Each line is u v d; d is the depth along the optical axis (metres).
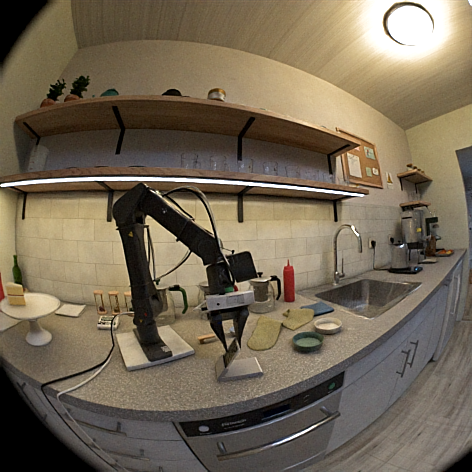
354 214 1.297
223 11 0.686
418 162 1.966
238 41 0.966
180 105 0.648
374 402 0.480
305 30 0.875
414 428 0.344
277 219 1.016
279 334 0.534
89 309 0.499
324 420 0.285
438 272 0.885
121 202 0.388
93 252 0.592
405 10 0.464
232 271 0.429
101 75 0.615
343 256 1.204
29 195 0.400
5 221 0.236
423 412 0.434
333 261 1.088
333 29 0.836
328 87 1.410
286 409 0.297
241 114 0.773
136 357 0.305
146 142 0.760
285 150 1.104
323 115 1.308
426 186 1.887
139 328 0.368
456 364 0.681
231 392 0.266
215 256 0.408
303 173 1.142
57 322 0.292
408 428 0.370
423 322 0.682
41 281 0.401
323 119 1.300
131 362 0.278
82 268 0.552
